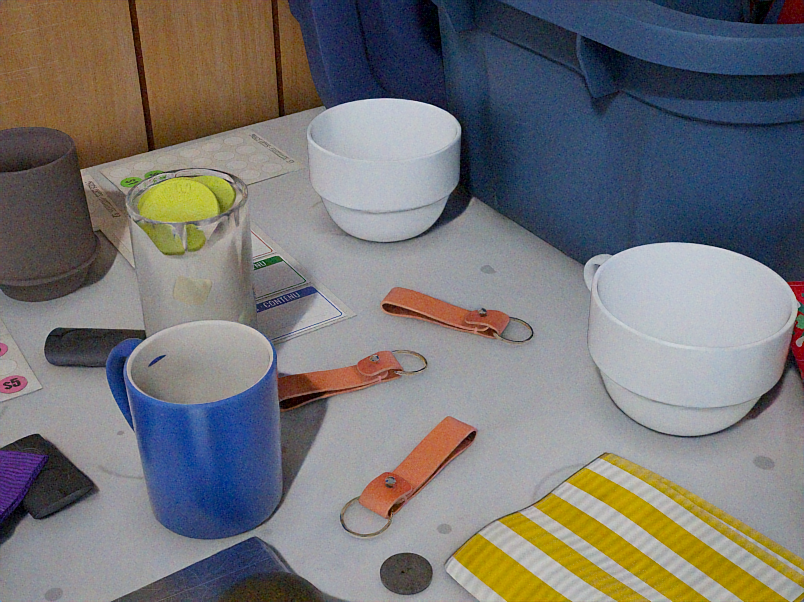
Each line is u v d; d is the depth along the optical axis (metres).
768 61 0.634
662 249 0.724
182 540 0.619
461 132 0.924
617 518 0.614
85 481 0.640
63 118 1.002
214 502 0.600
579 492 0.635
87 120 1.016
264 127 1.080
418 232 0.886
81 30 0.975
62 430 0.699
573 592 0.559
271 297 0.824
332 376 0.732
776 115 0.682
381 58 1.010
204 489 0.594
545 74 0.800
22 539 0.620
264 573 0.484
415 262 0.867
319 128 0.899
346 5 0.972
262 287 0.834
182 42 1.034
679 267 0.729
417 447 0.670
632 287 0.727
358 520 0.631
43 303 0.821
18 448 0.660
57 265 0.802
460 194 0.962
